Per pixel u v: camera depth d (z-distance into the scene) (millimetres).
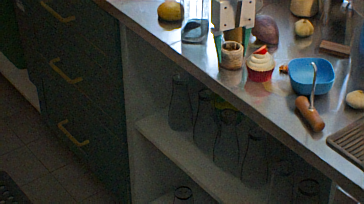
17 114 3006
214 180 1994
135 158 2281
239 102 1618
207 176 2006
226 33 1737
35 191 2653
